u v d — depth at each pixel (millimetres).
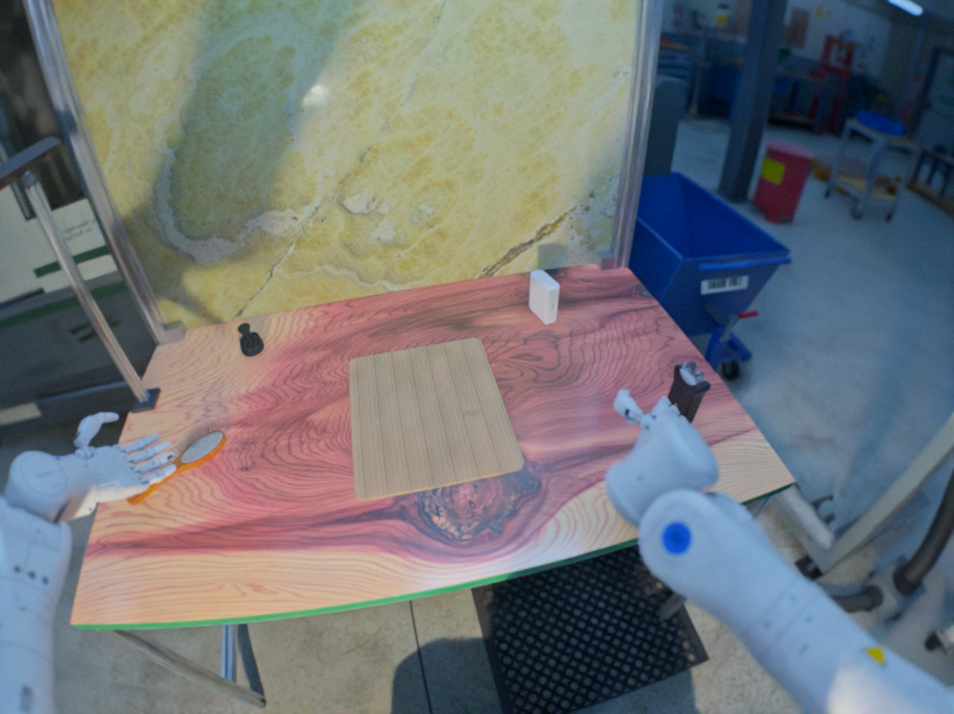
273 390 880
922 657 957
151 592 568
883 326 2199
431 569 618
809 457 1588
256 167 838
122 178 759
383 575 611
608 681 1092
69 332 1309
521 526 664
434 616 1251
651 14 751
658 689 1061
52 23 501
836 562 1100
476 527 665
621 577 1317
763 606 308
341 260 1029
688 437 416
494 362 924
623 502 429
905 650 991
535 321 1017
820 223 3206
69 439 1721
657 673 1095
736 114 3039
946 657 930
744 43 5216
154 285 936
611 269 1174
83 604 536
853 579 1207
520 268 1157
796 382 1891
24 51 1339
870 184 3067
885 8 4861
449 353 941
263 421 821
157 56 633
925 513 1332
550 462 747
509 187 1004
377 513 684
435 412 826
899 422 1676
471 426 801
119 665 1053
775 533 1373
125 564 596
